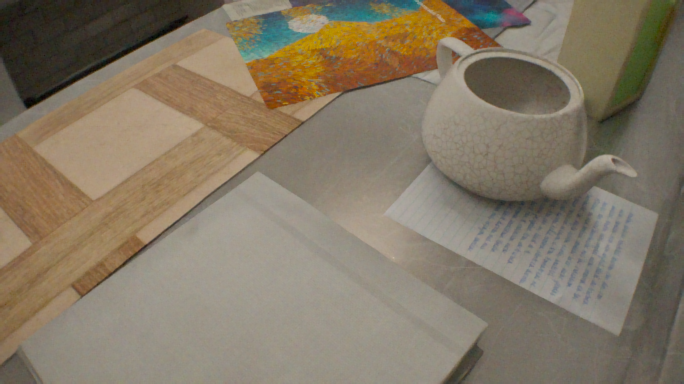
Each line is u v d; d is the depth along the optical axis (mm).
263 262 303
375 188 375
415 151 406
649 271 309
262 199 343
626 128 424
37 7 1787
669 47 540
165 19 2335
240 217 331
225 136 424
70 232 346
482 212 353
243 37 561
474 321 268
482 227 343
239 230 323
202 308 279
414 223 347
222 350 259
